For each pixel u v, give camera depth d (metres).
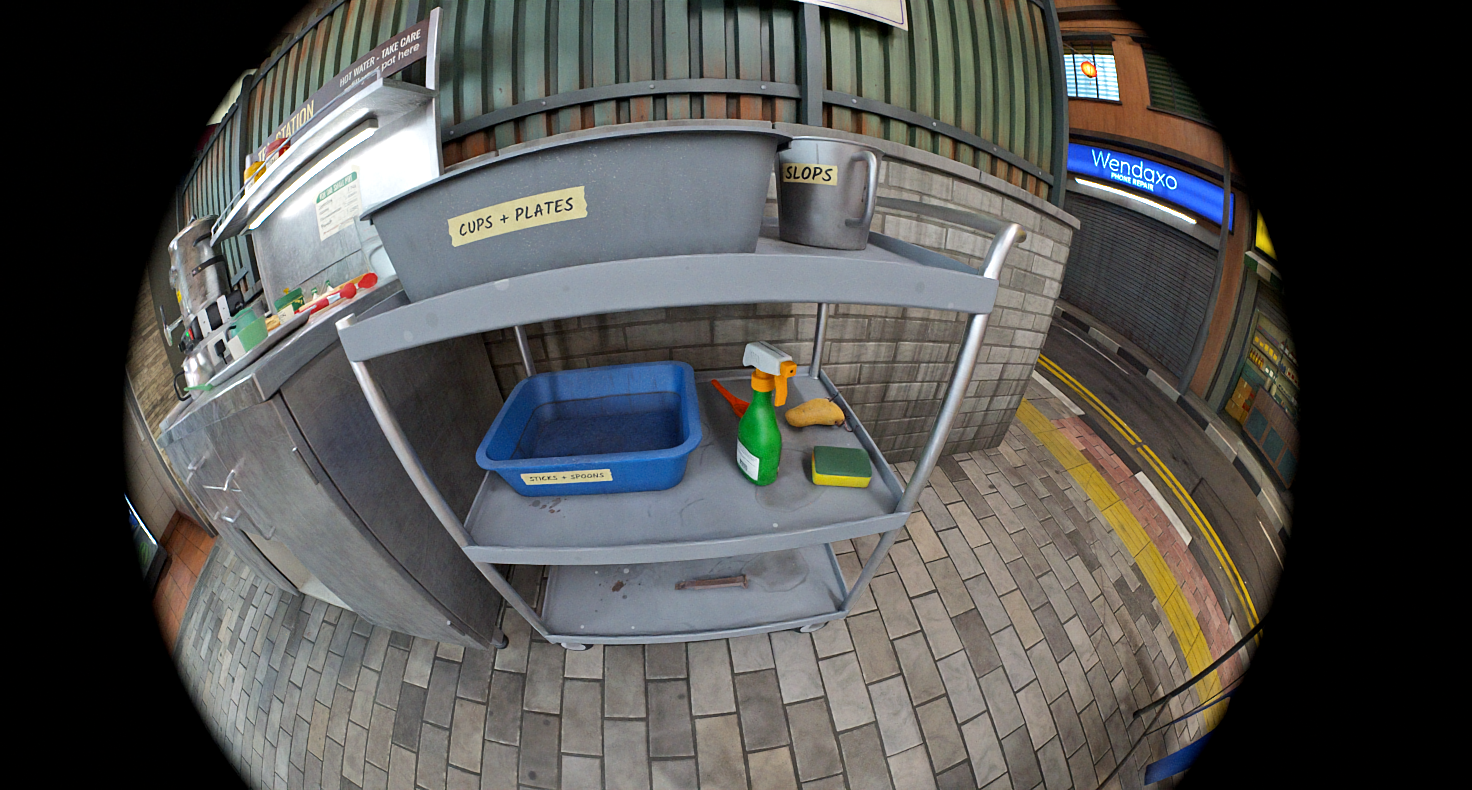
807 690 0.683
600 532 0.495
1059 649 0.587
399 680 0.580
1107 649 0.501
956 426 1.230
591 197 0.263
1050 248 0.776
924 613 0.808
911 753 0.503
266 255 0.407
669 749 0.576
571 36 0.462
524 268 0.299
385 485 0.424
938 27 0.423
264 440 0.225
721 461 0.615
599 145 0.230
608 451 0.632
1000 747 0.435
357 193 0.455
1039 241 0.765
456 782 0.402
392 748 0.405
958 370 0.342
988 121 0.611
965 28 0.397
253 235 0.330
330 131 0.244
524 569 0.959
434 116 0.407
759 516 0.517
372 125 0.322
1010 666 0.609
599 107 0.611
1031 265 0.822
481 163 0.207
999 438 1.314
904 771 0.469
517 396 0.621
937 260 0.366
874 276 0.264
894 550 0.995
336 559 0.392
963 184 0.679
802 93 0.612
